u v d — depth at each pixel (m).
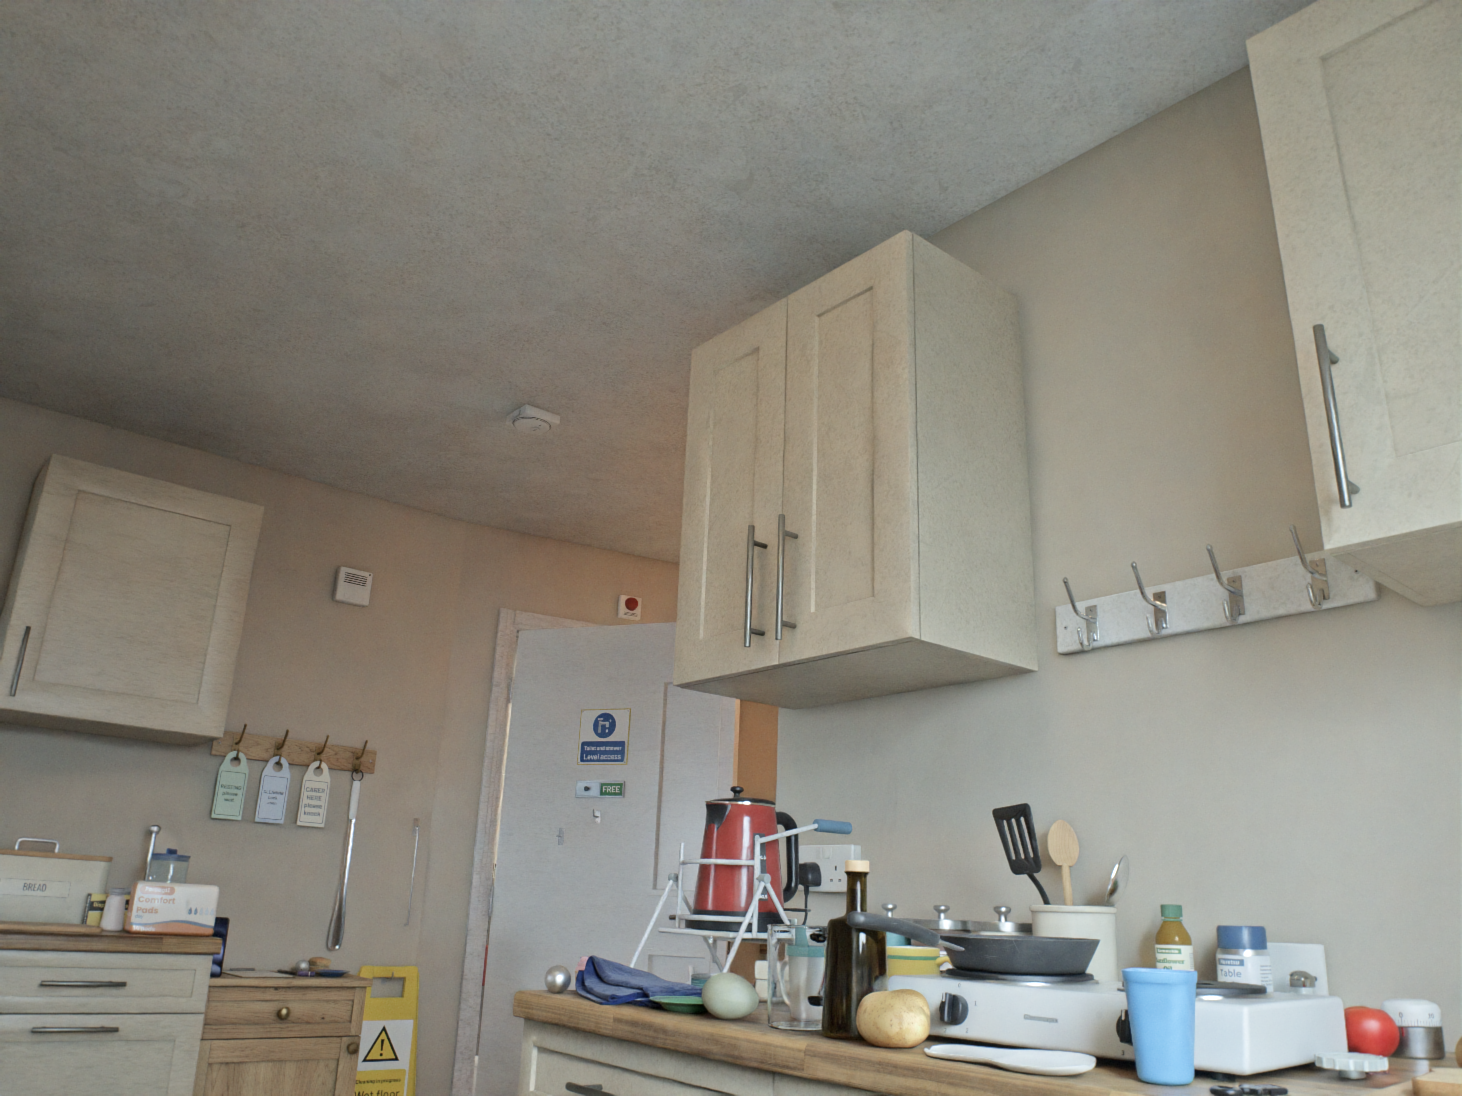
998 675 1.856
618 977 1.699
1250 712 1.518
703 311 2.597
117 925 2.732
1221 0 1.638
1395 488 1.134
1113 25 1.699
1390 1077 1.028
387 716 3.762
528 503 3.912
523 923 3.739
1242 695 1.533
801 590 1.836
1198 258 1.754
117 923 2.734
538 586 4.208
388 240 2.353
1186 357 1.731
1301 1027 1.062
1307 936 1.388
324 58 1.831
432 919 3.695
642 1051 1.471
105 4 1.718
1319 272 1.255
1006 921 1.660
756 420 2.048
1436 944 1.272
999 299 1.993
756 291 2.503
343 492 3.837
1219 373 1.678
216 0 1.709
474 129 1.998
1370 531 1.145
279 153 2.078
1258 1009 1.014
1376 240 1.217
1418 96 1.214
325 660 3.663
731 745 3.679
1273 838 1.452
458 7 1.716
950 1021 1.224
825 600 1.795
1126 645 1.696
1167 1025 0.974
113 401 3.195
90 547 2.982
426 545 4.003
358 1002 3.188
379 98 1.924
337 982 3.151
